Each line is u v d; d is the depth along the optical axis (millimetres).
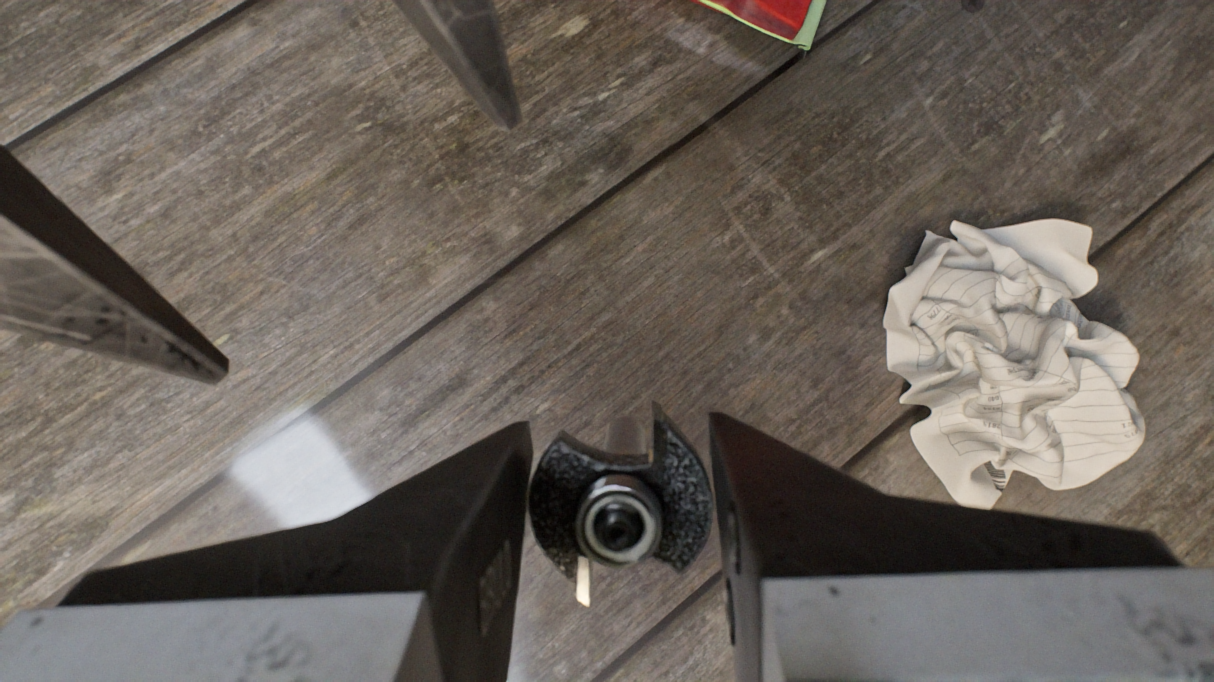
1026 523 79
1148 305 436
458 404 386
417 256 393
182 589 78
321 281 385
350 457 376
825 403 407
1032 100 444
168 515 364
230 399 374
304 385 378
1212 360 436
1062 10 454
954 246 413
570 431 390
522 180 404
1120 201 442
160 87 388
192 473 367
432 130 402
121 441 366
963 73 441
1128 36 456
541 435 388
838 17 437
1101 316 432
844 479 95
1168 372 432
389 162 397
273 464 372
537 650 375
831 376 410
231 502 368
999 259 400
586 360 396
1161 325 435
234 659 66
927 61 440
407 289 390
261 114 393
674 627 384
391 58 404
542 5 417
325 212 390
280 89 395
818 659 61
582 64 416
